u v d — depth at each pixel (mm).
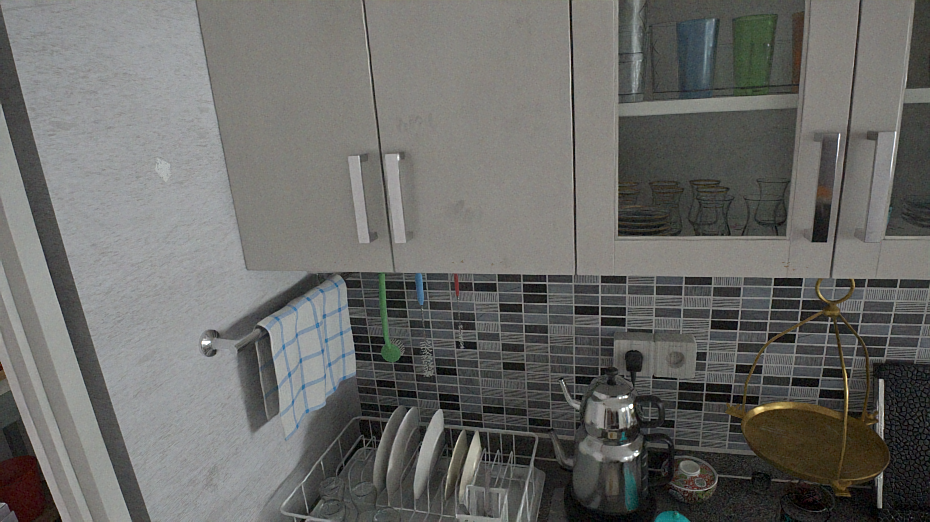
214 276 889
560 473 1227
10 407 1896
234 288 938
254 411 992
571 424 1256
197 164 848
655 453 1198
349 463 1263
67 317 672
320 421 1220
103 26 678
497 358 1256
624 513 1018
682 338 1097
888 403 990
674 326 1118
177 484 809
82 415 657
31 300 598
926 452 985
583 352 1192
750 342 1084
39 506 2105
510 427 1305
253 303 989
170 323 798
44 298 611
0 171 560
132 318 732
